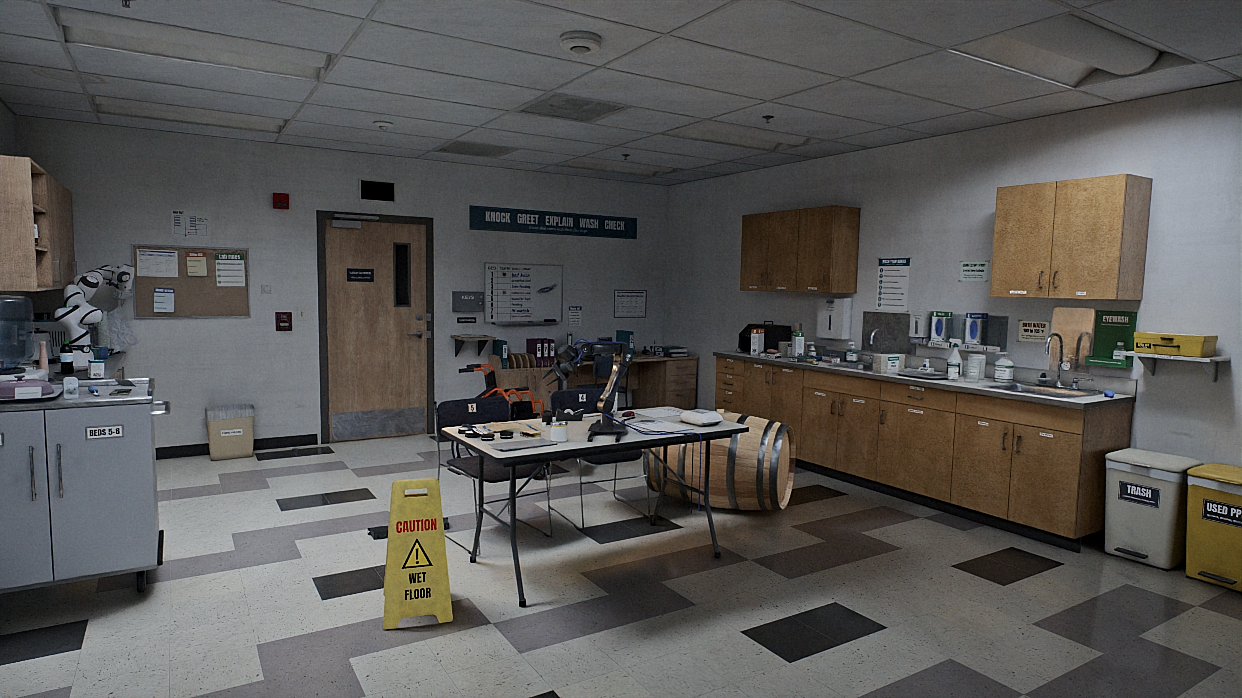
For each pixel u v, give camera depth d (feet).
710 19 10.359
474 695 8.656
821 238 19.731
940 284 17.907
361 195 21.588
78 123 18.028
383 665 9.293
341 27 10.961
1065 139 15.299
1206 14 9.836
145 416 10.861
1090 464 13.665
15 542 10.177
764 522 15.235
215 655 9.462
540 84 13.898
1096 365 14.932
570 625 10.476
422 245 22.800
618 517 15.386
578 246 25.776
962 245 17.374
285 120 17.942
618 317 26.905
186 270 19.491
